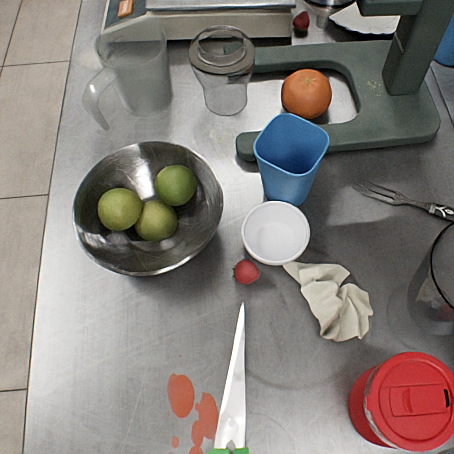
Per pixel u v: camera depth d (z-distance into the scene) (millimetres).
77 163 514
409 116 567
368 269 484
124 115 554
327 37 656
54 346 413
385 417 323
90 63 591
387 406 327
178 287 455
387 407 327
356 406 369
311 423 403
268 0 583
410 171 552
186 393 405
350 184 535
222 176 524
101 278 451
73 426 381
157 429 388
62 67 1695
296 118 454
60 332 420
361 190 532
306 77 545
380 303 467
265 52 599
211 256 475
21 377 1149
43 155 1495
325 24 471
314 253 488
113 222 443
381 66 606
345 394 419
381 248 498
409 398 329
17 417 1100
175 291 453
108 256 442
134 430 385
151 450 379
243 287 462
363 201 525
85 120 545
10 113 1567
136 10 587
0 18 1800
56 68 1690
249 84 597
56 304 433
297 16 639
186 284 457
